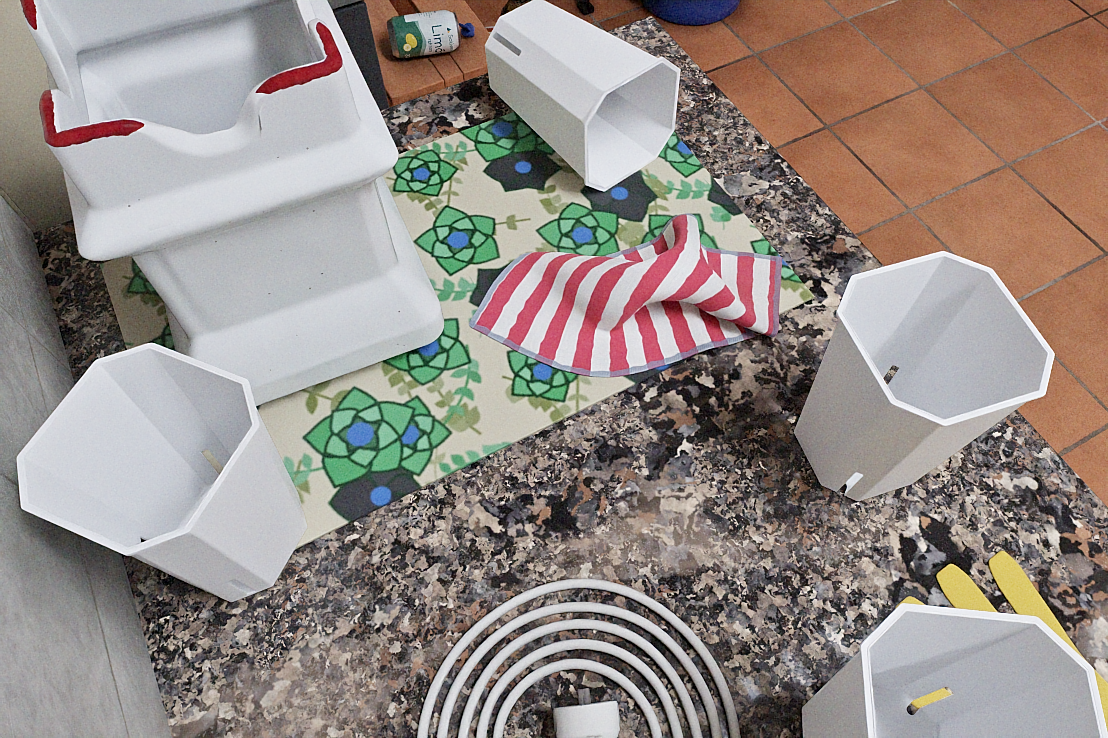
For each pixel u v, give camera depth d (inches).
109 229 15.58
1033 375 17.03
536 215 25.83
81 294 24.20
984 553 20.48
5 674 12.79
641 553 20.38
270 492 17.52
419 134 27.76
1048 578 20.18
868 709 13.28
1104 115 78.32
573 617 19.55
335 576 19.99
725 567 20.22
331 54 15.24
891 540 20.63
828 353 18.52
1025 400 16.28
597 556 20.33
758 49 82.63
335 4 40.08
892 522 20.87
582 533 20.62
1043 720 14.54
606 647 18.99
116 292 24.12
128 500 18.35
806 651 19.22
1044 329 65.57
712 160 27.30
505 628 19.18
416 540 20.48
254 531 17.47
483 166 26.88
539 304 23.95
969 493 21.31
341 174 16.60
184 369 16.73
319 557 20.23
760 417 22.37
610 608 19.44
